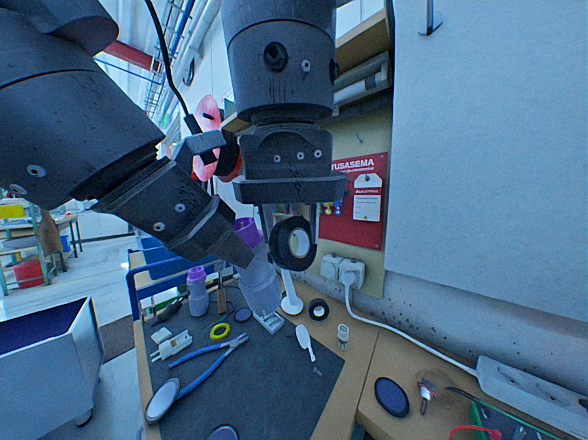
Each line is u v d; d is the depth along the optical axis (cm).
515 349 29.2
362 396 28.4
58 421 63.0
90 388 76.0
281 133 11.4
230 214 12.9
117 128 7.9
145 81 261.1
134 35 183.8
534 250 17.4
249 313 49.0
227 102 63.8
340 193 14.1
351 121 46.7
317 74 9.4
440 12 20.5
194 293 47.0
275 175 13.3
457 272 22.5
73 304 88.4
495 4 16.9
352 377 31.7
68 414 65.4
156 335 40.3
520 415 23.6
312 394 28.7
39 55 5.6
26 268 186.7
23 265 187.1
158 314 45.8
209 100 75.9
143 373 31.8
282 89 9.1
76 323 71.4
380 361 34.8
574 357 24.0
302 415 25.7
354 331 43.2
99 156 7.4
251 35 8.2
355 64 31.7
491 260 20.0
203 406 26.7
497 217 19.3
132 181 9.2
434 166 23.2
